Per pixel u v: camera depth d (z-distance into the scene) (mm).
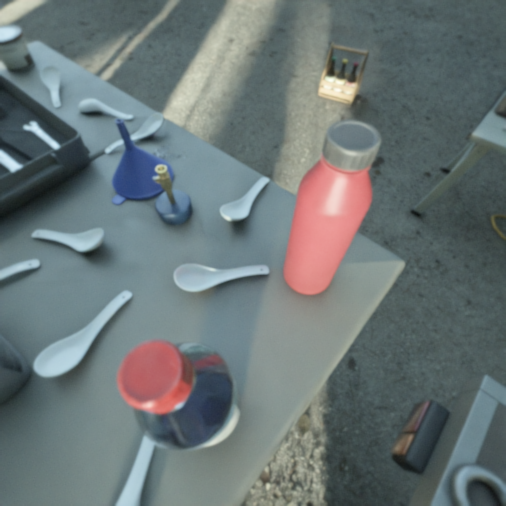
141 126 657
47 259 470
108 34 2574
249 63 2311
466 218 1477
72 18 2759
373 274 457
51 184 549
